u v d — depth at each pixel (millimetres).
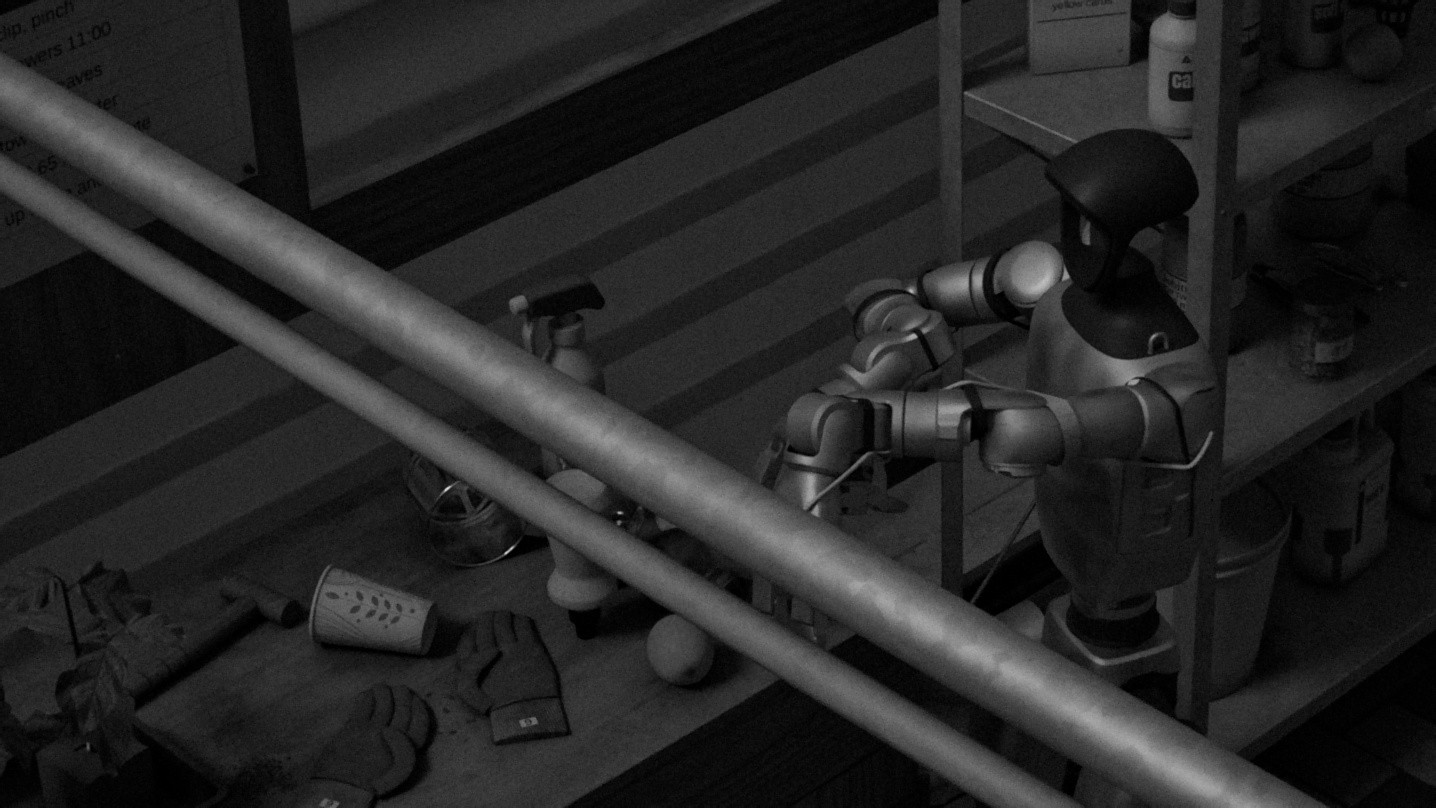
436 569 3432
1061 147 3863
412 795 3133
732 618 1427
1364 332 4198
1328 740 4516
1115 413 3094
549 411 1513
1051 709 1324
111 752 2967
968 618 1363
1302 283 4091
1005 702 1340
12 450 3288
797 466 3047
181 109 3267
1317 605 4466
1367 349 4165
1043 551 4681
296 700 3259
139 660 3320
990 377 4142
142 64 3212
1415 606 4455
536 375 1527
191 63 3253
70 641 3026
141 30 3194
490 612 3355
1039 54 3964
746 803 3310
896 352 3323
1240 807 1265
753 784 3306
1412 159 4416
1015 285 3377
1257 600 4234
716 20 3777
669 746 3185
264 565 3448
